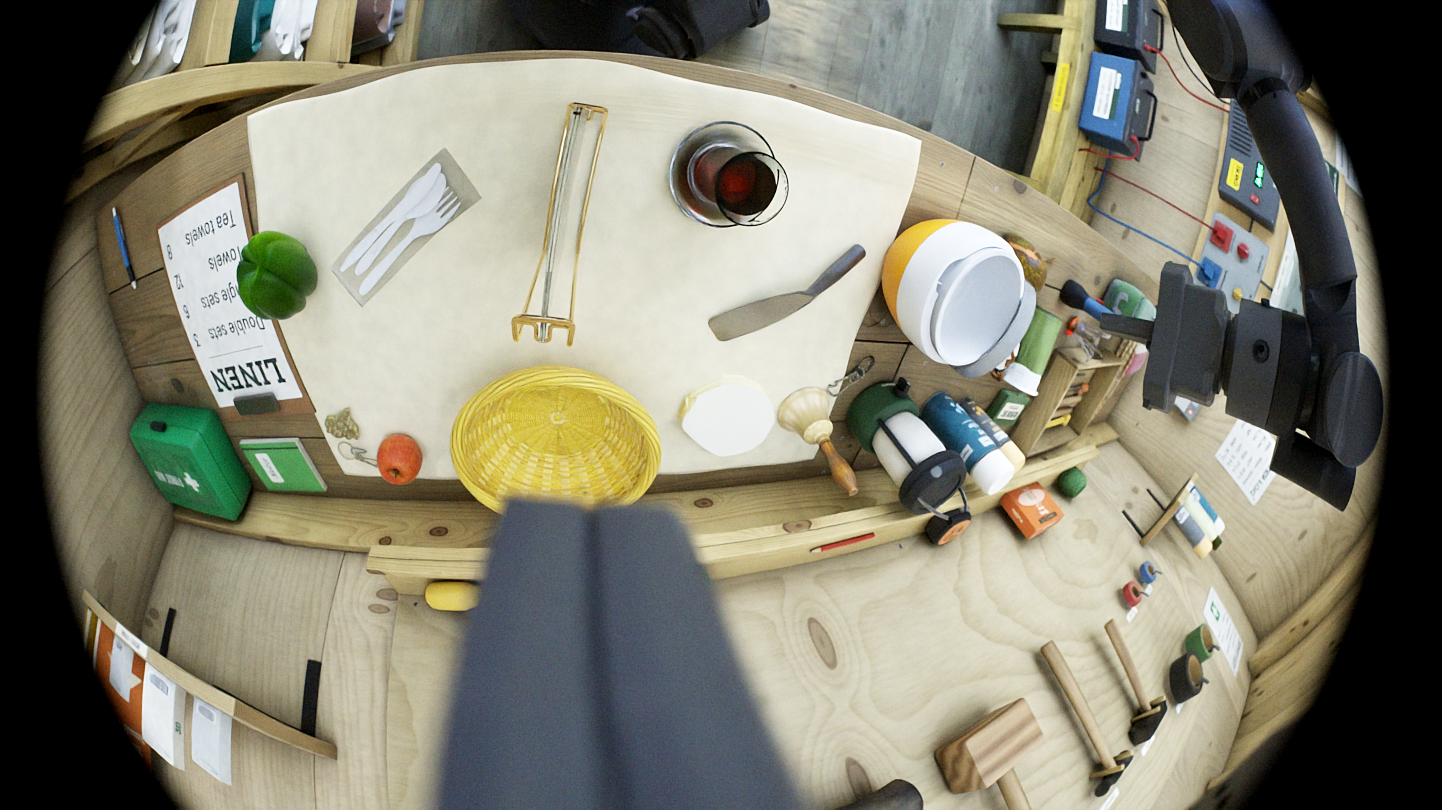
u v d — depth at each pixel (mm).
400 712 278
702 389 507
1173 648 372
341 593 370
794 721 374
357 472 450
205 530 304
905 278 407
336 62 353
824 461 688
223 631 216
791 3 867
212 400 294
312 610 330
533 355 433
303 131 204
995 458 536
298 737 157
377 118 235
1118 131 689
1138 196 864
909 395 646
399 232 308
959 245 356
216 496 293
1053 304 619
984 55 1023
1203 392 147
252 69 166
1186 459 768
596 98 295
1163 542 654
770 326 492
